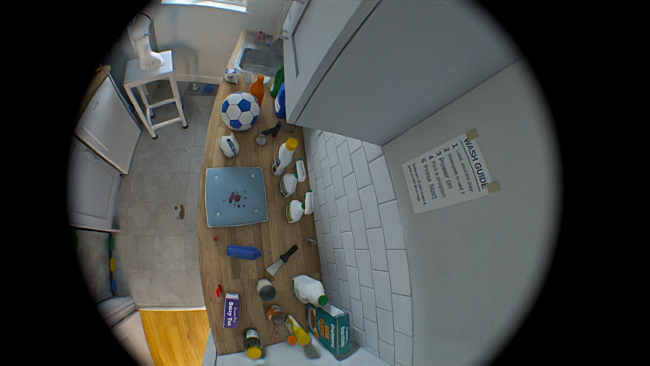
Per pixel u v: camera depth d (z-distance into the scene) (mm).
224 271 583
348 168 623
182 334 821
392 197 438
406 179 399
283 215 804
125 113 784
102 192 626
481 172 225
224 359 400
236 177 706
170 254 1047
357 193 577
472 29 99
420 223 359
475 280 212
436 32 124
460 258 254
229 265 603
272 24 1194
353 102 278
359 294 531
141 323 644
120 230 824
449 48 143
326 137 772
